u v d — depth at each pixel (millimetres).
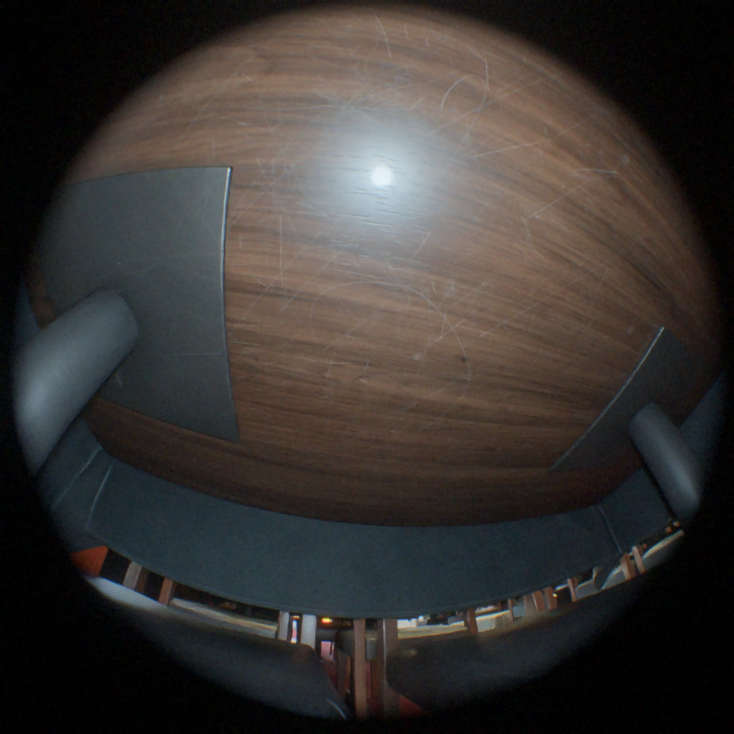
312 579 349
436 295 189
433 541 452
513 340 211
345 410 257
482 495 383
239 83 96
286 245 167
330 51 88
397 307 195
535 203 144
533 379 237
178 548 313
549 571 396
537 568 405
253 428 276
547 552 439
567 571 392
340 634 724
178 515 364
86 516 283
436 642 281
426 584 373
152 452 331
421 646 270
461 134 122
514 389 244
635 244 148
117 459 370
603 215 140
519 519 489
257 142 123
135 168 117
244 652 133
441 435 282
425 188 145
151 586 673
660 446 220
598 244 155
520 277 178
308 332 207
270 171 136
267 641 230
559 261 168
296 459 310
